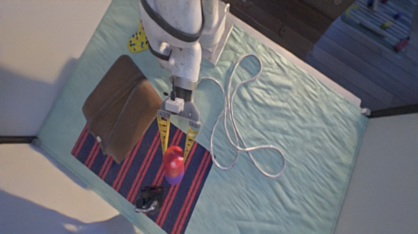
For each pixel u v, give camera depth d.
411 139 0.398
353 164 0.515
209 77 0.543
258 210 0.498
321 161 0.516
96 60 0.562
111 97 0.488
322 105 0.539
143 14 0.216
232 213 0.497
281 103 0.541
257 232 0.490
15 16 0.374
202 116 0.536
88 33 0.558
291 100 0.542
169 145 0.520
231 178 0.510
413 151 0.385
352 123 0.531
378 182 0.429
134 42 0.565
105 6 0.577
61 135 0.529
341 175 0.510
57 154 0.522
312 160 0.517
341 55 1.418
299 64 0.561
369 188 0.444
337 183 0.507
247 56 0.556
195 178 0.507
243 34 0.573
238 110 0.538
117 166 0.512
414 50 1.421
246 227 0.492
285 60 0.560
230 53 0.564
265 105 0.540
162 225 0.490
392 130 0.448
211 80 0.552
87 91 0.548
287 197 0.503
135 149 0.519
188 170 0.510
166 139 0.386
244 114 0.536
